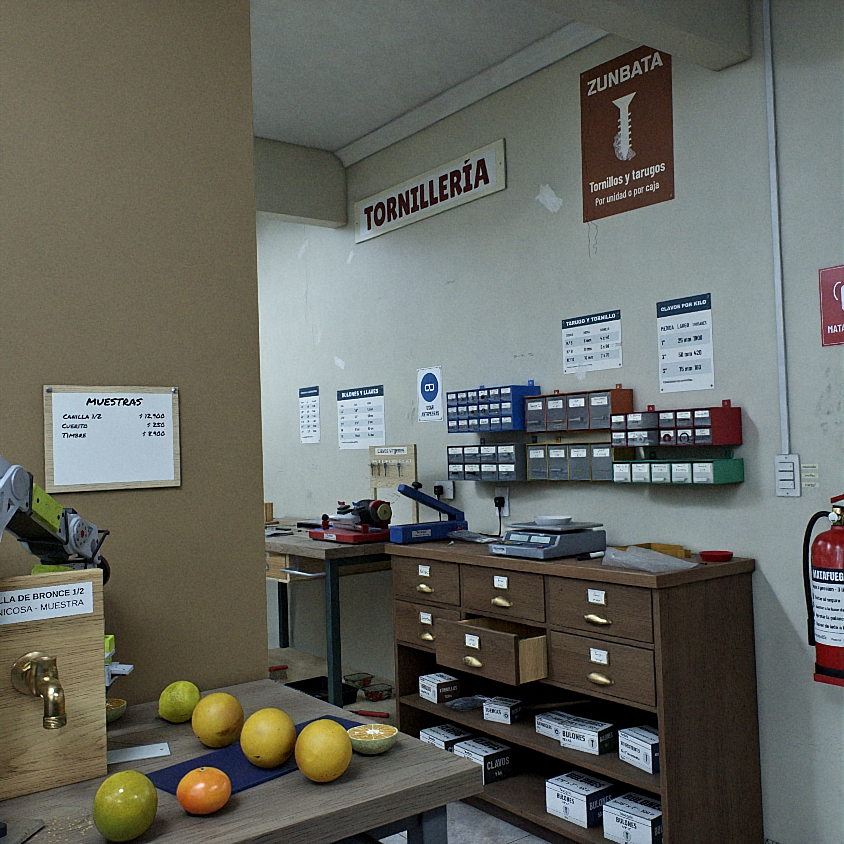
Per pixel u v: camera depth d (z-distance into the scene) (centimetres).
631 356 308.3
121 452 152.4
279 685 161.4
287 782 114.0
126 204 155.4
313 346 481.1
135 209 156.3
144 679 153.7
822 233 253.4
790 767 262.7
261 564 167.6
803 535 258.7
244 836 98.4
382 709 374.1
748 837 265.0
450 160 386.3
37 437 145.1
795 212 259.8
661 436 280.1
